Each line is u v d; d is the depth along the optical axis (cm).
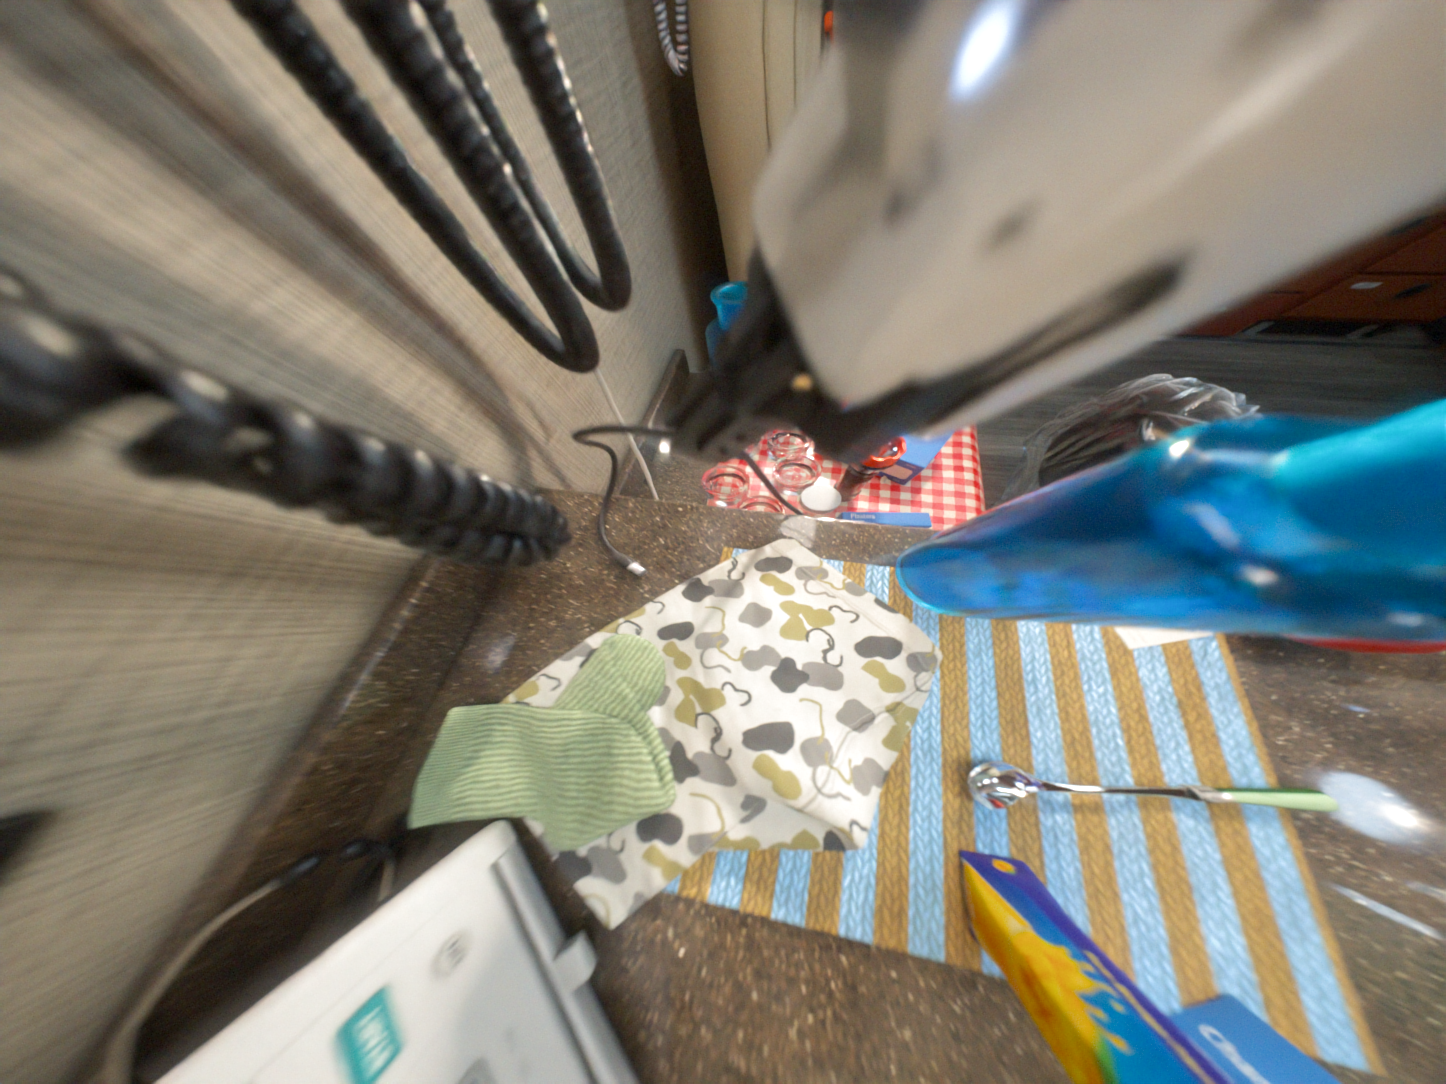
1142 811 17.4
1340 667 19.9
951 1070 14.4
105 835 12.1
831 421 7.5
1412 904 15.6
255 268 12.6
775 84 29.2
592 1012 15.0
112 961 12.8
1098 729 19.0
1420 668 19.6
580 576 25.5
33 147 8.8
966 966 15.4
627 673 21.2
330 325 14.9
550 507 14.4
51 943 11.5
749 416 9.7
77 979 12.2
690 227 50.4
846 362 5.7
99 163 9.6
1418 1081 13.6
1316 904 15.6
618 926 17.0
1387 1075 13.7
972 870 16.0
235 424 5.1
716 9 25.9
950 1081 14.3
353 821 18.9
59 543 10.2
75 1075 12.2
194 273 11.4
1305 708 19.1
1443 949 15.0
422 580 20.0
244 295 12.5
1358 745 18.3
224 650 13.9
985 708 19.8
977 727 19.4
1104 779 18.0
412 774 20.5
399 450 8.1
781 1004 15.5
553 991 14.6
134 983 13.2
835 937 16.4
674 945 16.6
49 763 10.8
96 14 9.2
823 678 19.7
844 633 20.7
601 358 35.4
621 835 17.8
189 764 13.7
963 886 16.6
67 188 9.3
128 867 12.7
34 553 9.9
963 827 17.5
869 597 21.8
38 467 9.7
